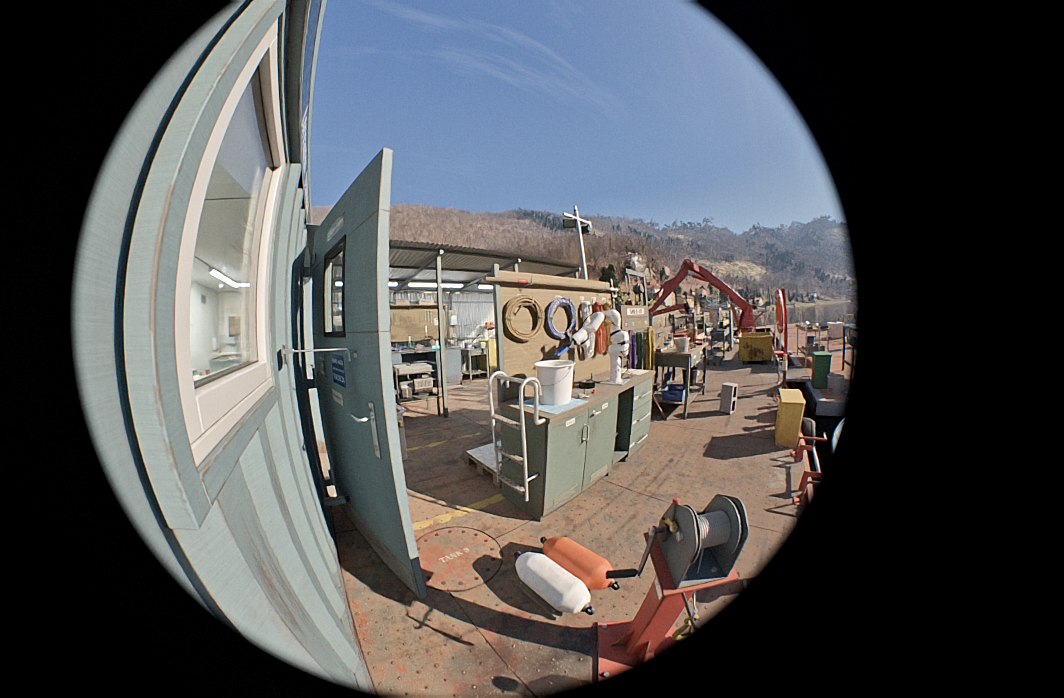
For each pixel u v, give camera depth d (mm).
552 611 653
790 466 864
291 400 922
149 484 101
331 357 1255
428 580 924
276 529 380
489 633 588
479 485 1932
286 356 922
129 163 72
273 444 605
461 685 335
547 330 2050
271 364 631
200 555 123
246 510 303
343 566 955
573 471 1505
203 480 162
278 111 425
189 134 135
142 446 106
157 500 102
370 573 938
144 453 106
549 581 754
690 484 1301
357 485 1132
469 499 1732
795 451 940
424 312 6460
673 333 3678
